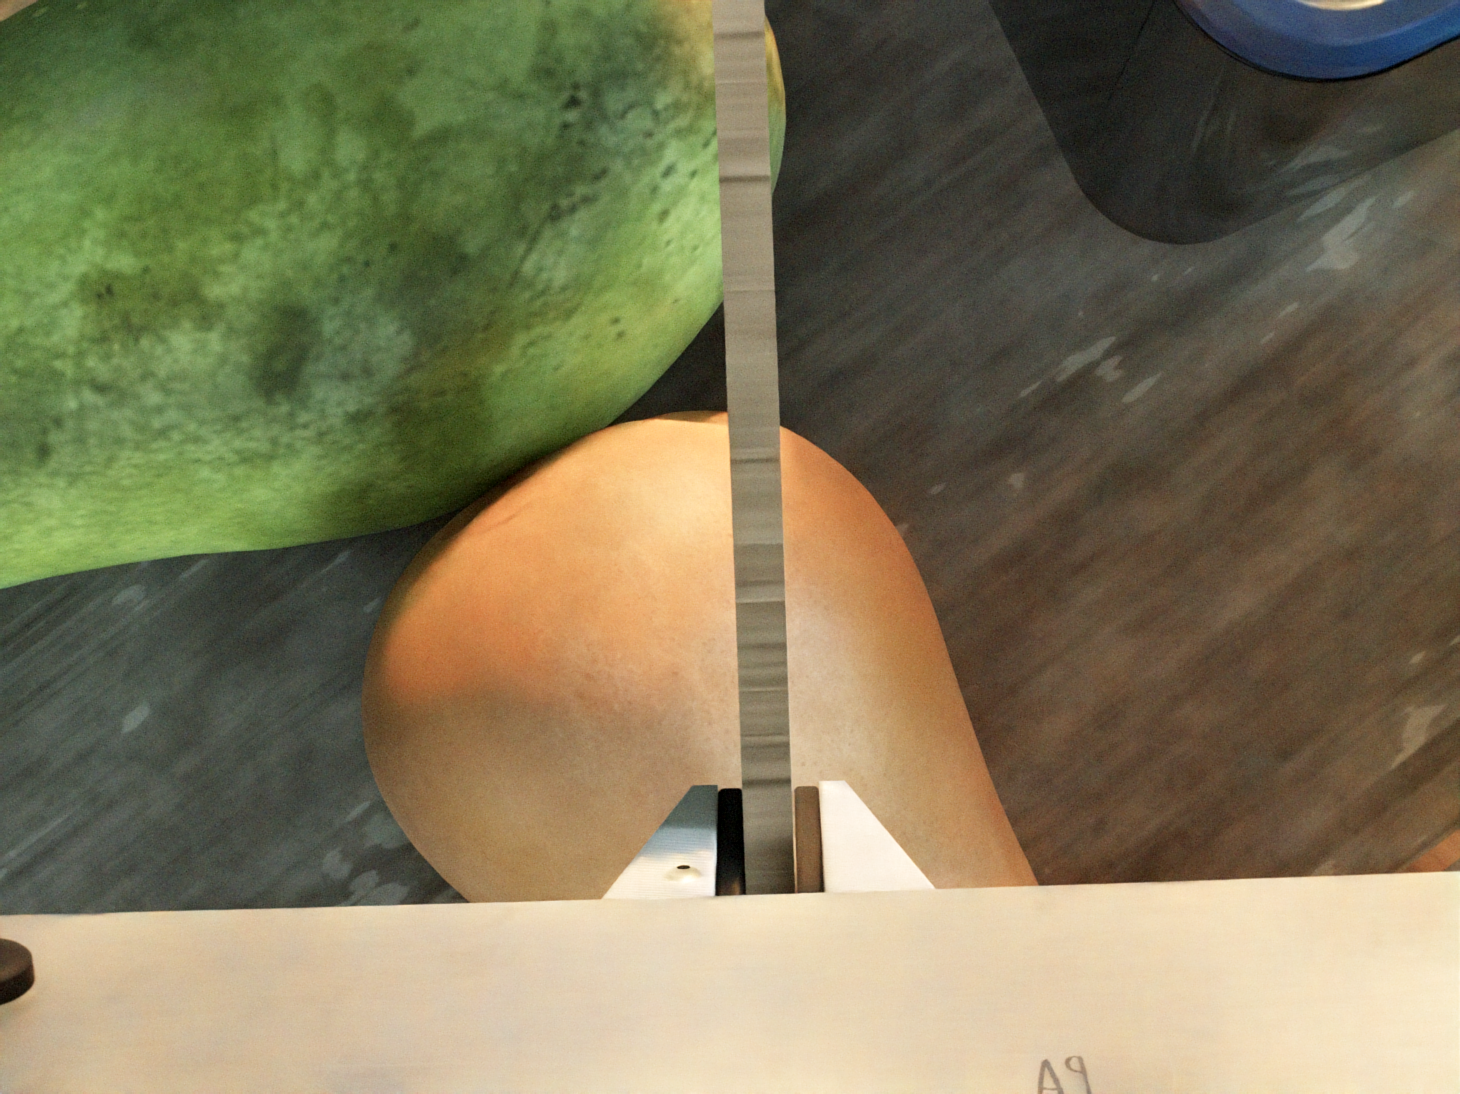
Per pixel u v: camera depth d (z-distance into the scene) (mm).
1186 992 173
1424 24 285
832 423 399
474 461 363
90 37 349
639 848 334
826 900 186
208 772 398
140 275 345
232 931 185
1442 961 175
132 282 345
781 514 231
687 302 361
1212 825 394
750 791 235
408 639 344
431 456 360
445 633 339
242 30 344
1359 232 399
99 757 398
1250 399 397
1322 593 396
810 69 401
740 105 226
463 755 337
